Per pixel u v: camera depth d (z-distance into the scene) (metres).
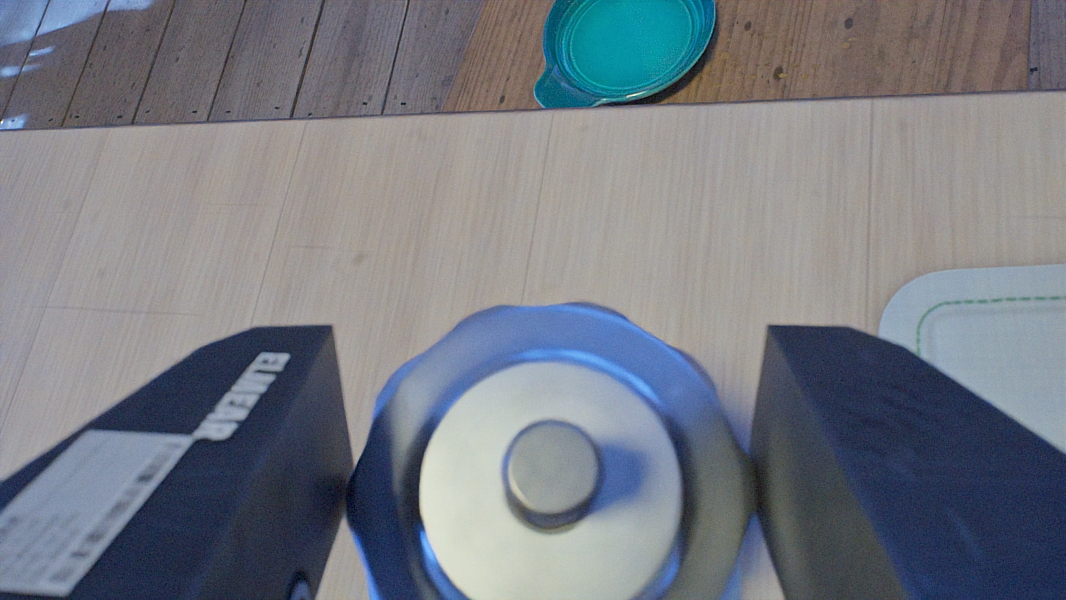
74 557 0.063
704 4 0.560
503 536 0.089
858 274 0.187
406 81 1.251
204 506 0.068
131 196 0.272
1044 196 0.180
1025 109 0.188
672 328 0.196
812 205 0.196
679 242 0.204
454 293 0.219
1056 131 0.184
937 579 0.060
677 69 0.556
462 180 0.231
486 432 0.093
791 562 0.087
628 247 0.208
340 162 0.248
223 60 1.402
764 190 0.201
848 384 0.084
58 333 0.261
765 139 0.206
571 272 0.210
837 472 0.073
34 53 1.583
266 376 0.086
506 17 0.634
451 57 1.238
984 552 0.062
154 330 0.249
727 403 0.186
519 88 0.606
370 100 1.261
